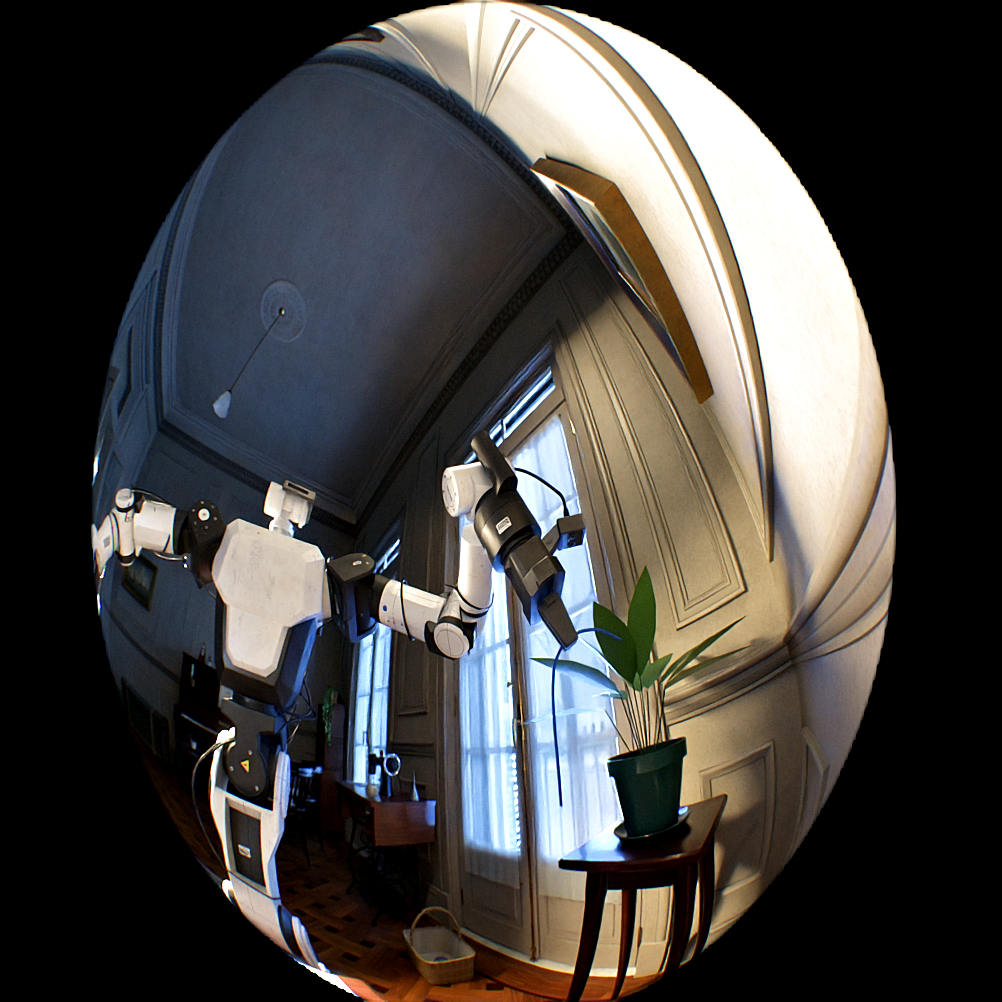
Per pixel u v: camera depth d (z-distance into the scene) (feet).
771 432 0.937
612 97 0.397
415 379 11.038
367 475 14.283
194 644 7.878
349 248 7.331
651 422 4.001
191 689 6.459
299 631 1.764
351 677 10.772
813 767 0.757
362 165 5.612
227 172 3.564
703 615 2.749
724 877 1.327
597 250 2.978
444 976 1.763
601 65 0.255
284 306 8.016
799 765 1.271
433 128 5.182
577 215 2.643
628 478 4.095
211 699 7.048
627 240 1.319
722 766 2.012
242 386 9.803
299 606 1.733
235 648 1.411
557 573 1.228
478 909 3.560
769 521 1.492
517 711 4.485
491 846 3.922
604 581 4.137
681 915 0.772
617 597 3.671
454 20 0.318
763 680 1.996
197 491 9.940
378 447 13.243
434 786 5.307
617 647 1.889
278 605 1.654
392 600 2.135
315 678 11.664
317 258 7.284
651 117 0.323
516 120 1.745
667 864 0.995
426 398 11.357
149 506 1.227
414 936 2.622
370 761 5.775
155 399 7.287
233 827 0.890
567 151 1.385
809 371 0.399
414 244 7.627
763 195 0.219
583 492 4.905
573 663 1.887
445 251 7.898
